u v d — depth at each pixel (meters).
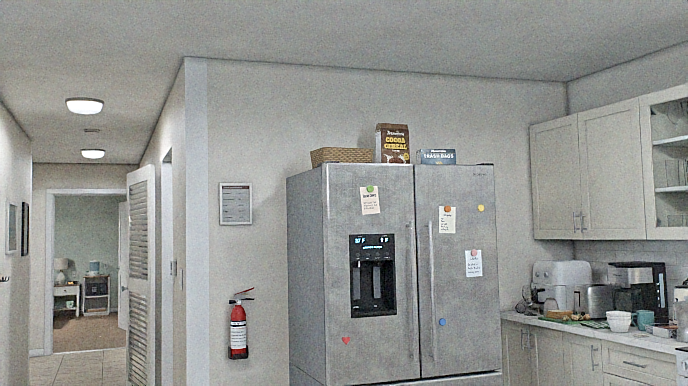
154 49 3.478
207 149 3.634
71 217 12.762
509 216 4.280
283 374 3.688
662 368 2.994
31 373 7.213
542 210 4.256
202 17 2.987
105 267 12.900
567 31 3.342
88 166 8.620
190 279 3.550
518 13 3.041
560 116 4.479
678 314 3.010
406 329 3.108
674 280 3.657
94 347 8.784
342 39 3.372
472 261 3.258
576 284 4.014
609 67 4.124
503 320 4.163
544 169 4.237
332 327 2.982
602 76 4.193
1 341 4.765
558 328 3.612
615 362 3.265
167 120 4.685
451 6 2.919
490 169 3.335
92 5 2.810
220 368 3.571
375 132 3.713
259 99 3.757
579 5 2.958
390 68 3.994
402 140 3.724
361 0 2.814
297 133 3.821
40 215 8.382
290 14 2.971
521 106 4.375
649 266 3.520
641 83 3.891
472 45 3.544
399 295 3.109
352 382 2.996
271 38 3.326
